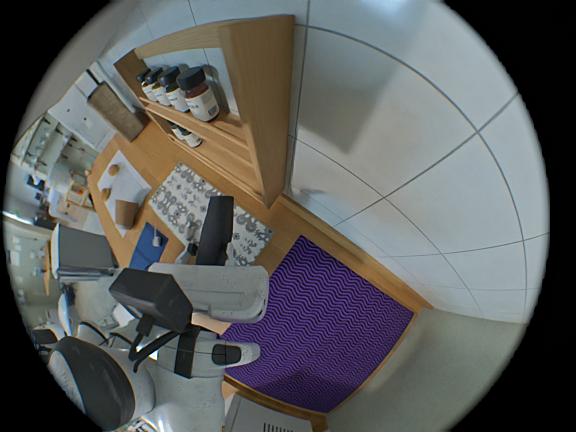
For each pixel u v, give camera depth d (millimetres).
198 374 99
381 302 407
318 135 174
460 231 108
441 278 201
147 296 81
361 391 321
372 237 299
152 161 547
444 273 184
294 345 386
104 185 537
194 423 51
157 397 63
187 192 504
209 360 111
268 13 56
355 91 96
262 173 218
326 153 193
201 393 86
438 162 88
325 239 461
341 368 355
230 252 231
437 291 246
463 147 57
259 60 75
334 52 73
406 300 402
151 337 493
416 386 165
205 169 523
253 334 397
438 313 306
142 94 232
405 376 234
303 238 462
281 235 466
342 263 442
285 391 338
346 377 343
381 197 188
